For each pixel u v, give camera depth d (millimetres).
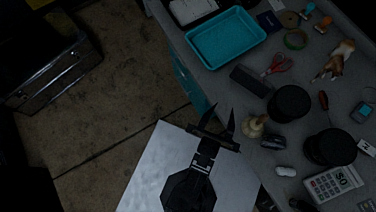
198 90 1210
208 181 835
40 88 1674
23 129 1788
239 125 795
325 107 779
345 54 730
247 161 782
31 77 1537
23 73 1551
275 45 890
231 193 826
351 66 843
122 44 1994
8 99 1523
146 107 1790
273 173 738
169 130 915
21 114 1831
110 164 1661
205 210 804
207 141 490
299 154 752
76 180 1638
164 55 1934
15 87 1519
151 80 1864
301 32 884
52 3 1958
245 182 835
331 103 802
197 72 872
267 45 892
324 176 695
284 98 695
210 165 552
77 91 1870
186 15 952
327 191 684
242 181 837
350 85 820
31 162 1699
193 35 910
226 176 846
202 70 873
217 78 858
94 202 1582
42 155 1712
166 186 838
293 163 744
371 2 758
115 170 1645
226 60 837
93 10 2135
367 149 731
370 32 811
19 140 1760
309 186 693
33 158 1708
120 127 1749
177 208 523
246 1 885
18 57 1595
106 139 1724
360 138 758
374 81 819
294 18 914
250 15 943
